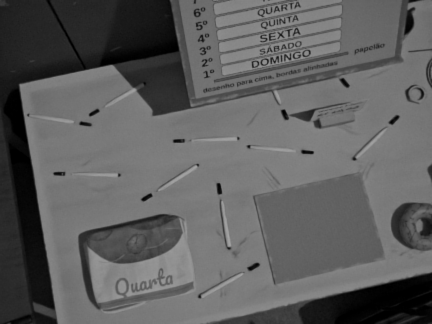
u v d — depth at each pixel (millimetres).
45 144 1408
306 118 1422
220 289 1335
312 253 1349
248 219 1370
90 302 1329
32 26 1259
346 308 2066
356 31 1209
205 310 1326
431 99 1433
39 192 1383
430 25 1475
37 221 1931
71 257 1351
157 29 1397
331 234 1358
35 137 1412
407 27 1409
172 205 1377
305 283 1338
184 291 1279
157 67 1451
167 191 1384
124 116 1423
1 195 1382
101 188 1385
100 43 1402
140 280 1280
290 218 1366
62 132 1415
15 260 1349
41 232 1924
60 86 1440
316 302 2071
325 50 1228
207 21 1126
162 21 1365
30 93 1436
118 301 1276
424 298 1836
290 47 1206
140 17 1324
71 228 1365
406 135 1413
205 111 1426
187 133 1414
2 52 1339
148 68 1450
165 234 1302
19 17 1214
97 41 1389
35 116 1415
